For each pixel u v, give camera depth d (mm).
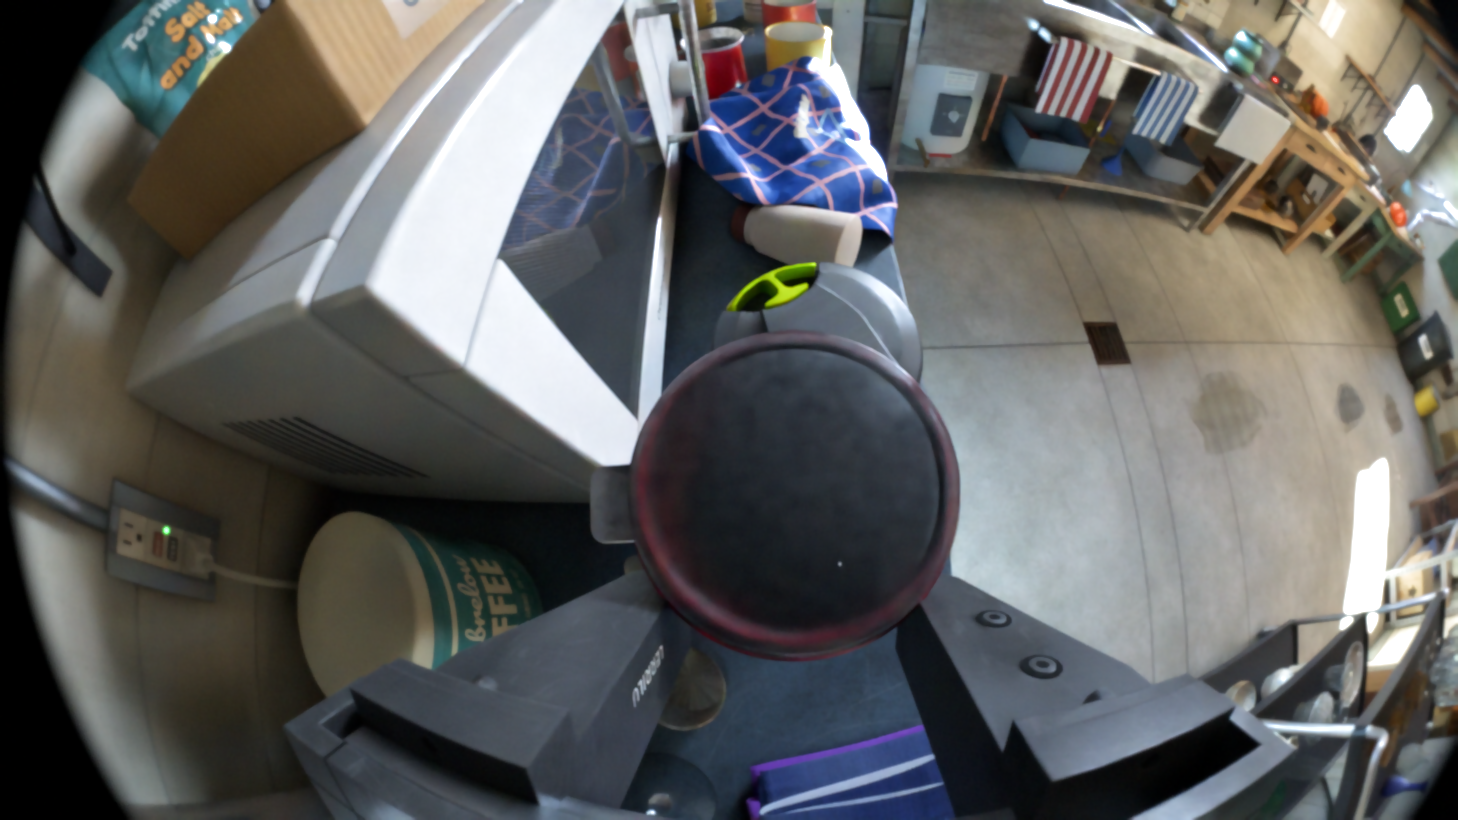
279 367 95
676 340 374
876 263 398
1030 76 1032
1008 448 1230
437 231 97
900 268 1497
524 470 217
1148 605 999
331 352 93
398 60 113
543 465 212
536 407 154
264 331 77
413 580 172
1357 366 1234
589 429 201
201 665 117
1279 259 1549
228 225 108
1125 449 1200
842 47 1044
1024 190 1663
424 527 315
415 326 91
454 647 184
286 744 173
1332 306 1415
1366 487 955
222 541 184
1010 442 1237
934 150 1444
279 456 202
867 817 202
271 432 153
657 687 86
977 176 1694
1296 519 1000
